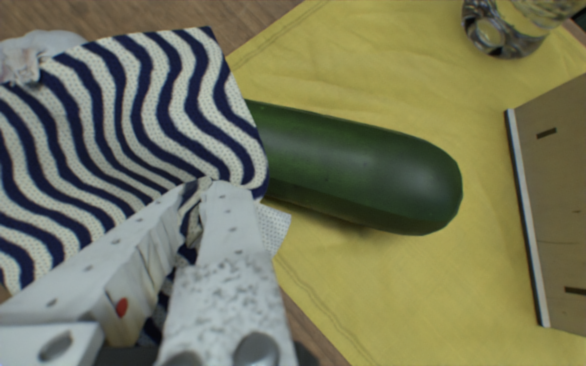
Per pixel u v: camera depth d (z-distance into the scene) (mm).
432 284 164
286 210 162
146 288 80
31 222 137
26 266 133
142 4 177
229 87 127
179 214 96
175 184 134
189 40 134
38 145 128
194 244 115
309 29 188
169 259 93
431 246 169
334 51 187
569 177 157
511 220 179
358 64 187
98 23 171
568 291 156
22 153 128
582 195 150
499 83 199
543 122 172
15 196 133
